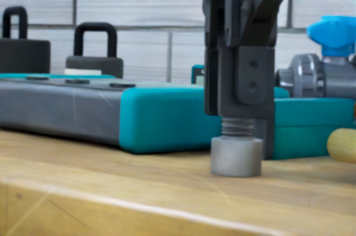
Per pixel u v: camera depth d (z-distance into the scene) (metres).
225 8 0.501
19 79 0.742
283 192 0.461
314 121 0.621
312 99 0.628
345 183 0.501
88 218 0.435
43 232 0.458
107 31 1.177
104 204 0.428
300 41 1.104
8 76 0.772
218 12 0.550
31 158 0.562
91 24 1.190
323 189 0.476
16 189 0.472
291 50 1.113
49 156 0.576
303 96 0.791
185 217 0.394
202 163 0.567
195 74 1.047
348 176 0.530
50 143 0.652
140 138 0.595
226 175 0.512
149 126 0.598
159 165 0.550
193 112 0.624
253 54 0.497
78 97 0.645
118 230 0.422
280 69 0.818
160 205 0.410
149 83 0.741
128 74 1.304
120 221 0.421
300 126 0.613
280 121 0.598
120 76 1.186
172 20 1.243
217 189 0.463
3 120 0.722
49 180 0.474
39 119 0.683
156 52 1.265
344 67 0.809
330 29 0.807
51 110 0.671
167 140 0.610
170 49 1.254
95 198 0.433
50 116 0.672
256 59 0.498
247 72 0.497
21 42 1.246
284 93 0.689
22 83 0.706
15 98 0.707
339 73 0.803
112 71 1.171
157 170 0.527
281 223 0.377
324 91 0.798
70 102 0.653
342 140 0.520
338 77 0.801
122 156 0.589
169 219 0.400
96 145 0.649
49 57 1.290
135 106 0.593
